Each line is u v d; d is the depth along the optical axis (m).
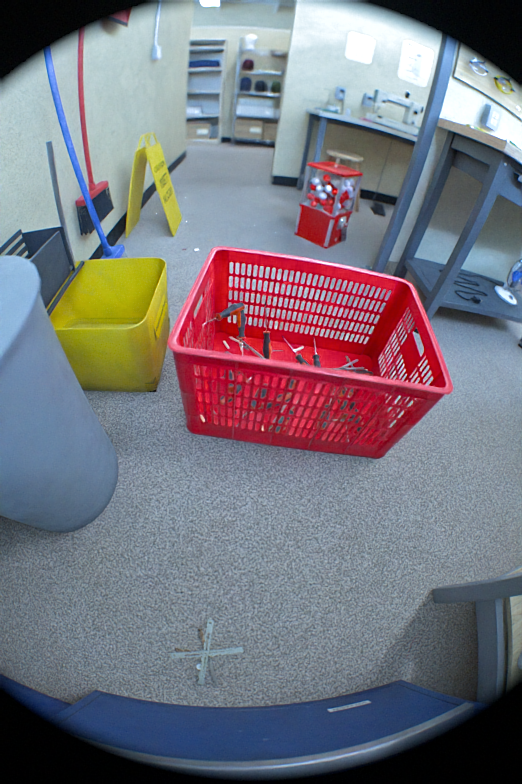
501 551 0.657
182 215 1.753
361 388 0.587
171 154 2.320
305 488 0.774
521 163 0.525
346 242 1.704
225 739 0.264
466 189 1.006
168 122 1.977
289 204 2.031
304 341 1.063
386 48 1.180
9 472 0.338
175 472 0.767
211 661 0.487
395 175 2.188
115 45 0.701
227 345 1.034
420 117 1.676
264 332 0.970
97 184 1.042
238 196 2.054
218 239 1.560
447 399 1.010
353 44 1.207
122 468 0.755
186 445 0.819
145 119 1.463
